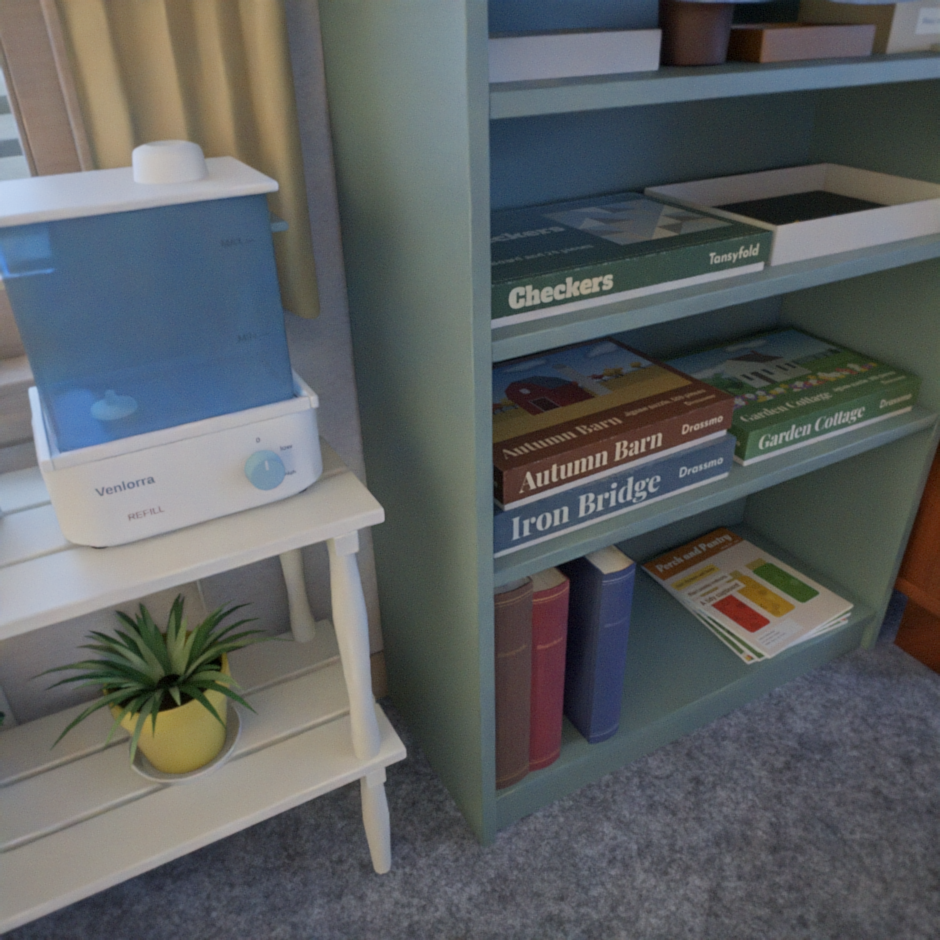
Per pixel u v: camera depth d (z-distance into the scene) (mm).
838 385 1093
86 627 998
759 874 1014
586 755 1078
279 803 867
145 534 707
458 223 659
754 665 1211
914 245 938
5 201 599
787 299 1305
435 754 1136
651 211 932
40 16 760
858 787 1120
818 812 1088
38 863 810
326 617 1177
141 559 696
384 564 1111
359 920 976
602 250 797
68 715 979
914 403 1125
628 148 1044
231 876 1029
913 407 1141
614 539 906
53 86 789
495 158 960
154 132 769
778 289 853
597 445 861
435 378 785
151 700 830
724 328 1279
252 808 861
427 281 742
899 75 800
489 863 1037
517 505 843
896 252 922
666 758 1172
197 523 742
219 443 699
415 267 758
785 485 1416
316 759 915
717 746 1188
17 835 838
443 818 1095
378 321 883
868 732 1202
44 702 1016
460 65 591
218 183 635
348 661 836
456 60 594
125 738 951
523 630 914
